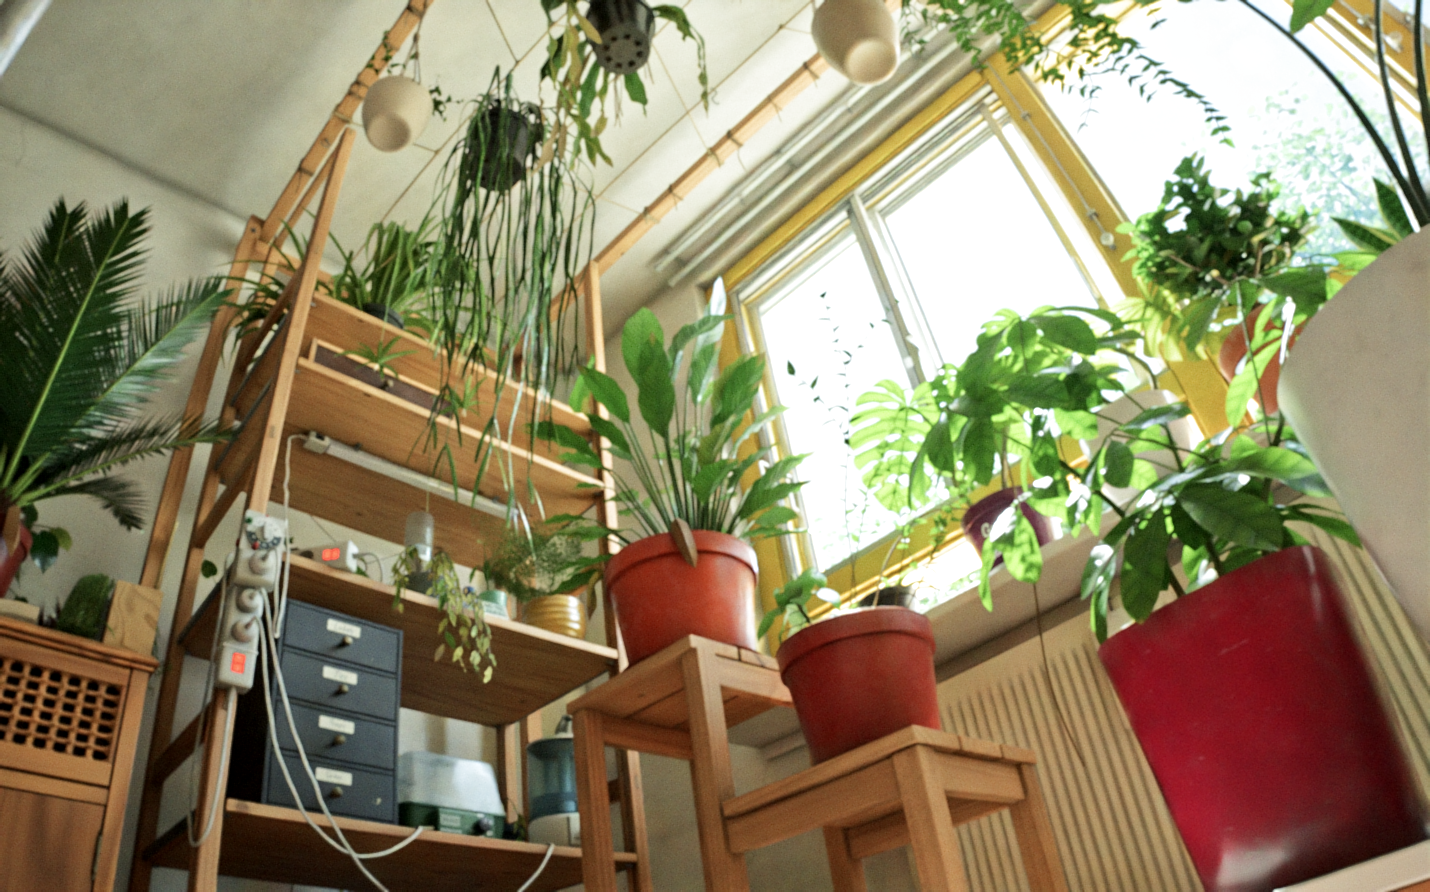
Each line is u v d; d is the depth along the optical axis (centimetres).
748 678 118.4
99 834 102.6
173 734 171.9
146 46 206.8
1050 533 159.8
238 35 210.2
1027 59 137.4
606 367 320.8
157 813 145.7
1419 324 41.6
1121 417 148.1
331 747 135.3
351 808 132.0
